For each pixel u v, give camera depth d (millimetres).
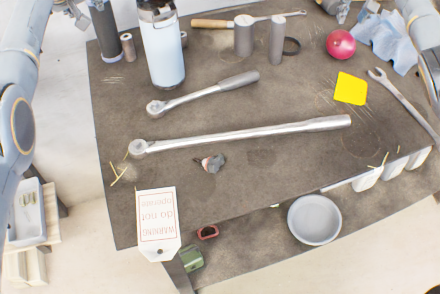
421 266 1399
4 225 280
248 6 1033
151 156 733
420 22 418
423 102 794
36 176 1339
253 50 910
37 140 1246
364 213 1377
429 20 408
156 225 643
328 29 961
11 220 1245
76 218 1633
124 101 825
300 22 980
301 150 727
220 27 951
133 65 896
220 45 926
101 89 852
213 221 646
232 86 813
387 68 865
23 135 325
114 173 713
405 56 893
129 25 1007
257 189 680
